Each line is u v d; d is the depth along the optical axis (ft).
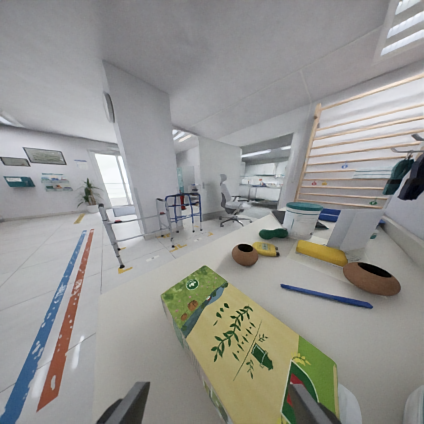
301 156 5.715
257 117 6.227
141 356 0.465
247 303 0.525
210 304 0.520
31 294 2.798
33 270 3.554
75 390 1.512
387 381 0.408
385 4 2.260
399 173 1.563
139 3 2.252
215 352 0.374
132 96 3.890
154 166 4.885
